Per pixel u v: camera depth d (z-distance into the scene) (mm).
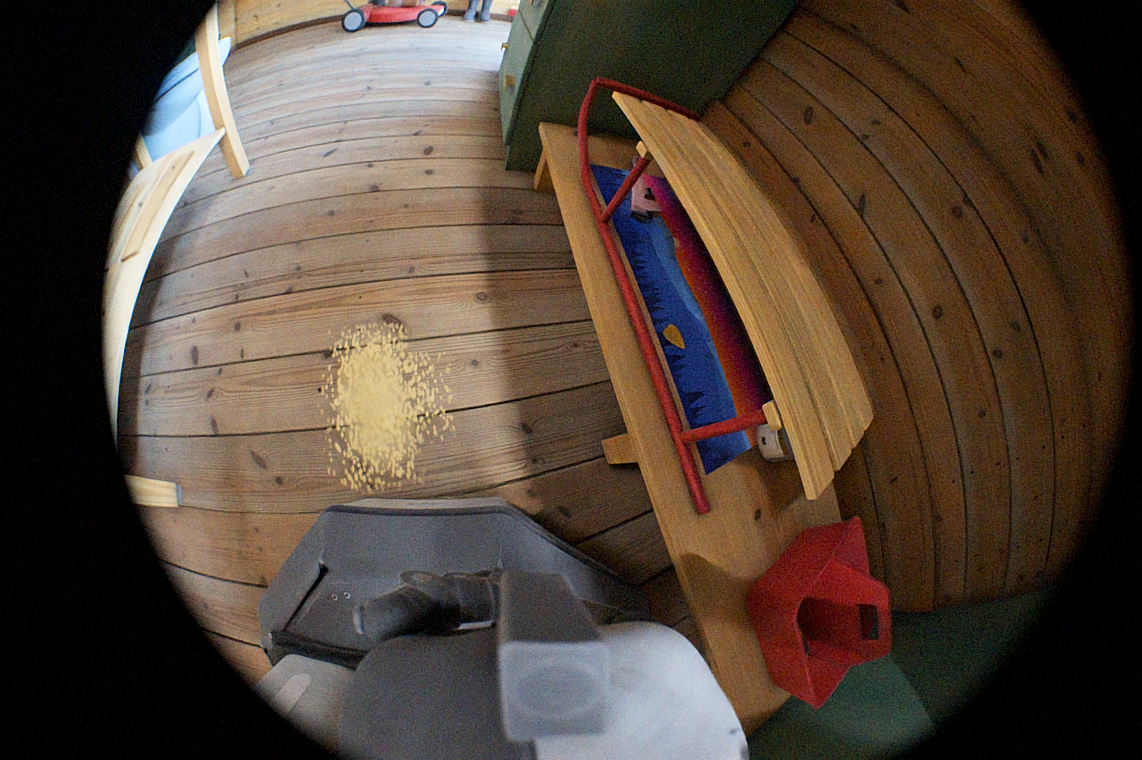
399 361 443
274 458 245
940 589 232
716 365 515
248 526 150
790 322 316
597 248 514
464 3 1328
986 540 180
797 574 307
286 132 434
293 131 451
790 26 455
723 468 427
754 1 393
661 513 358
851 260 527
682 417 437
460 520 243
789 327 310
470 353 514
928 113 278
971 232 276
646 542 489
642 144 387
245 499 170
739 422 308
